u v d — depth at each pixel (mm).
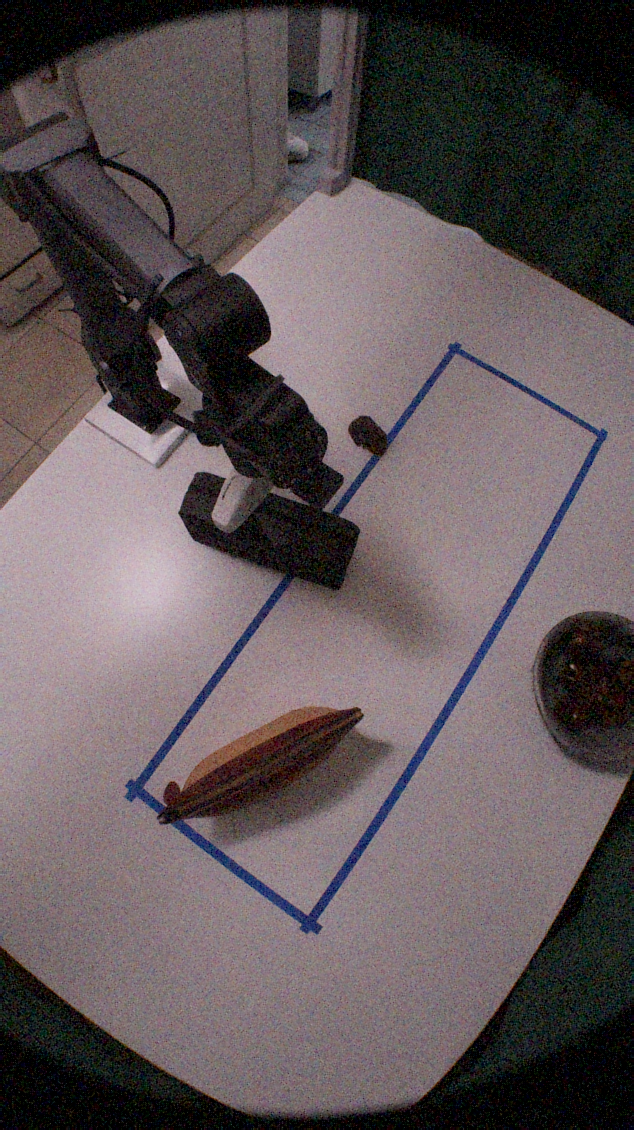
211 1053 529
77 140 345
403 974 563
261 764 504
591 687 592
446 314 855
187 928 577
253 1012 548
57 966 557
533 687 604
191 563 716
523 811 622
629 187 666
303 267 883
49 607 694
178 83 1174
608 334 853
